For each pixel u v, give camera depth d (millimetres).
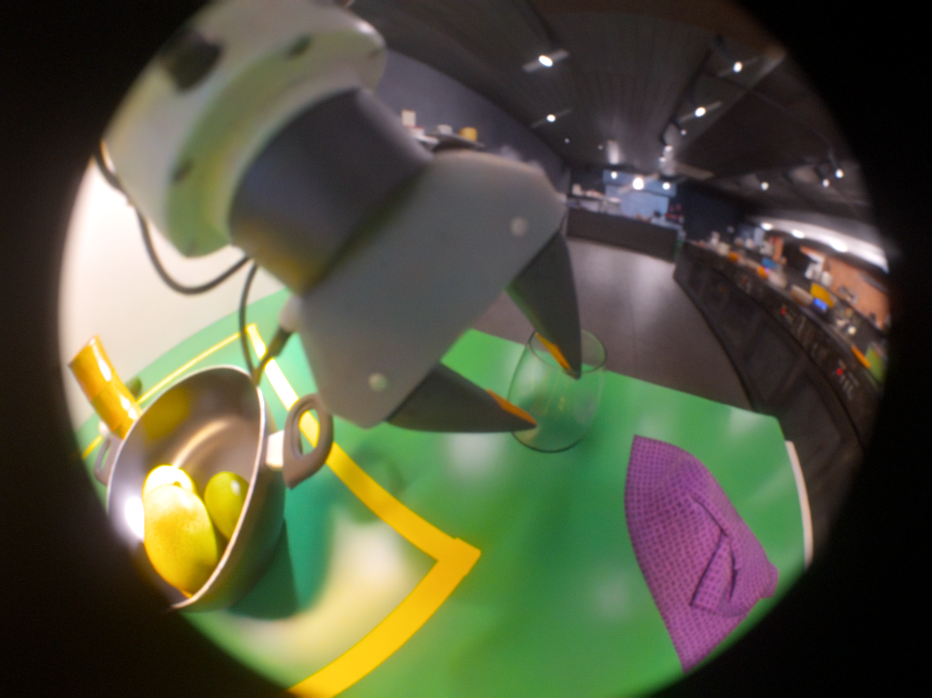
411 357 73
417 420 95
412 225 57
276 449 112
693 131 1524
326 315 55
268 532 69
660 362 1311
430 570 101
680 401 226
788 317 506
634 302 2212
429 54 1169
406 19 639
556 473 176
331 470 167
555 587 84
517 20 691
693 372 1172
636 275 3161
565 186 7023
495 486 169
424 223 58
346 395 67
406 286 63
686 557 64
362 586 79
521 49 1083
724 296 1431
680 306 2163
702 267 2022
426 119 1702
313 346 56
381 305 62
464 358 330
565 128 3145
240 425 173
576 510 141
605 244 5666
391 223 54
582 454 190
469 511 148
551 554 110
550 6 449
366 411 73
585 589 77
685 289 2559
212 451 130
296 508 123
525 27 765
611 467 171
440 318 73
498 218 68
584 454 189
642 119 1897
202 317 376
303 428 203
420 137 1467
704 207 4954
